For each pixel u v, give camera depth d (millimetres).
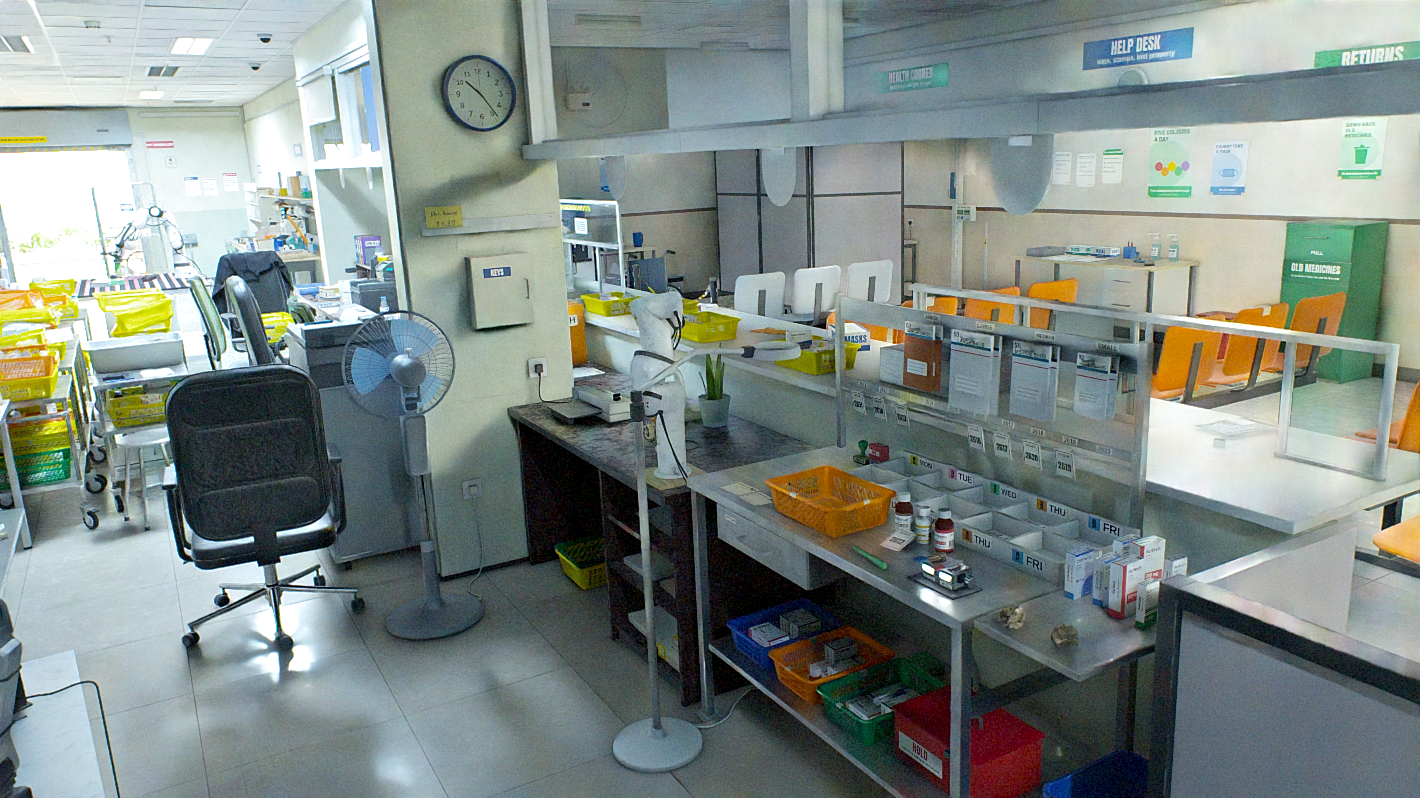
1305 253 7343
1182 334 5202
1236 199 8172
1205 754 1918
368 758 3200
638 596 3924
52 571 4856
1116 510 2571
